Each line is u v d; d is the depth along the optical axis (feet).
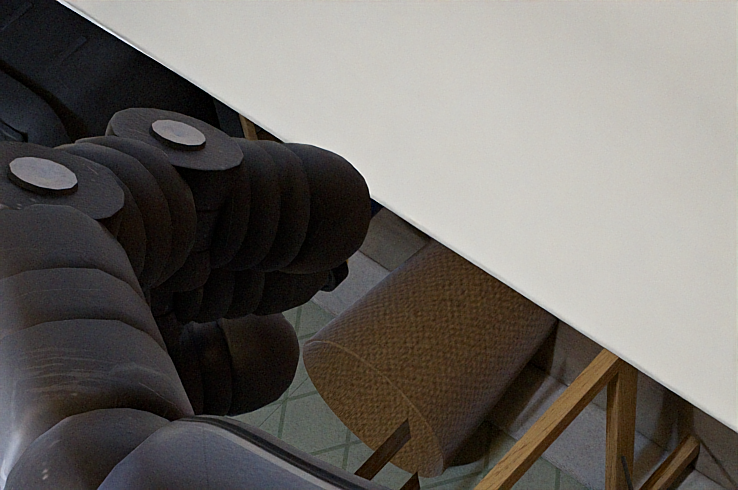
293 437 8.652
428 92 2.077
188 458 0.337
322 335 7.720
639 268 2.031
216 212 0.502
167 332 0.584
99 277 0.405
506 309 7.742
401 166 2.269
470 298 7.686
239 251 0.515
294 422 8.695
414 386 7.501
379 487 0.346
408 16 1.982
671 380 2.178
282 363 0.642
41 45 7.300
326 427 8.655
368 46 2.098
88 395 0.366
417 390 7.503
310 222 0.519
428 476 8.015
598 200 1.984
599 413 8.424
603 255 2.068
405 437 6.714
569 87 1.856
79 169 0.458
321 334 7.741
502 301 7.735
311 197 0.518
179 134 0.502
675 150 1.803
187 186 0.487
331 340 7.635
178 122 0.507
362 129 2.271
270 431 8.688
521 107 1.954
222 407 0.640
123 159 0.472
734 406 2.113
